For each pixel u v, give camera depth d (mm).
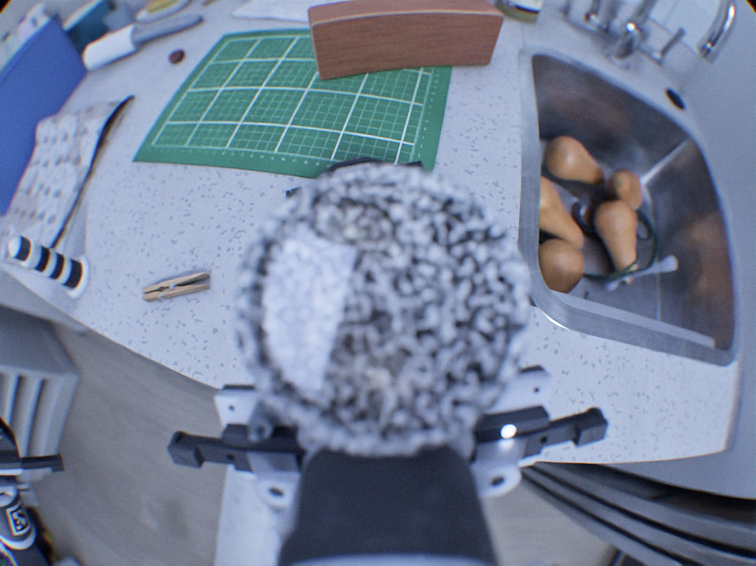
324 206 97
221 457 110
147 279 229
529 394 113
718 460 195
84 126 251
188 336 218
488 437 108
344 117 263
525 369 118
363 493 63
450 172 251
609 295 396
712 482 188
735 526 92
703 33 190
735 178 237
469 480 76
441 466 74
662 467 304
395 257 93
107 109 256
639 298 395
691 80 293
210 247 235
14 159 240
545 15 339
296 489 78
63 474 911
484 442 106
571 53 310
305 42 297
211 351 215
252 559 522
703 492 255
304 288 91
